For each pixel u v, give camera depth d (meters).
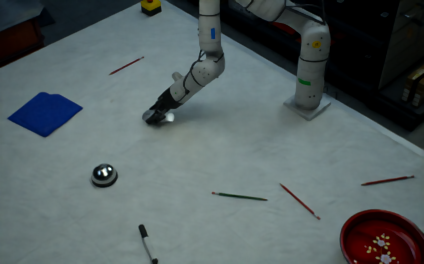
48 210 1.574
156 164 1.691
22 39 2.248
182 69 2.052
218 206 1.557
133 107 1.900
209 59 1.617
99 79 2.028
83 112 1.892
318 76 1.720
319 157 1.682
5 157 1.744
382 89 3.052
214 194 1.591
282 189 1.593
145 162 1.699
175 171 1.665
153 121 1.776
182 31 2.247
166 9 2.383
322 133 1.760
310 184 1.603
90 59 2.127
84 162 1.711
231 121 1.823
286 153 1.701
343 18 2.980
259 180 1.623
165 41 2.197
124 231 1.506
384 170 1.630
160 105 1.770
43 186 1.644
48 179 1.664
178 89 1.697
